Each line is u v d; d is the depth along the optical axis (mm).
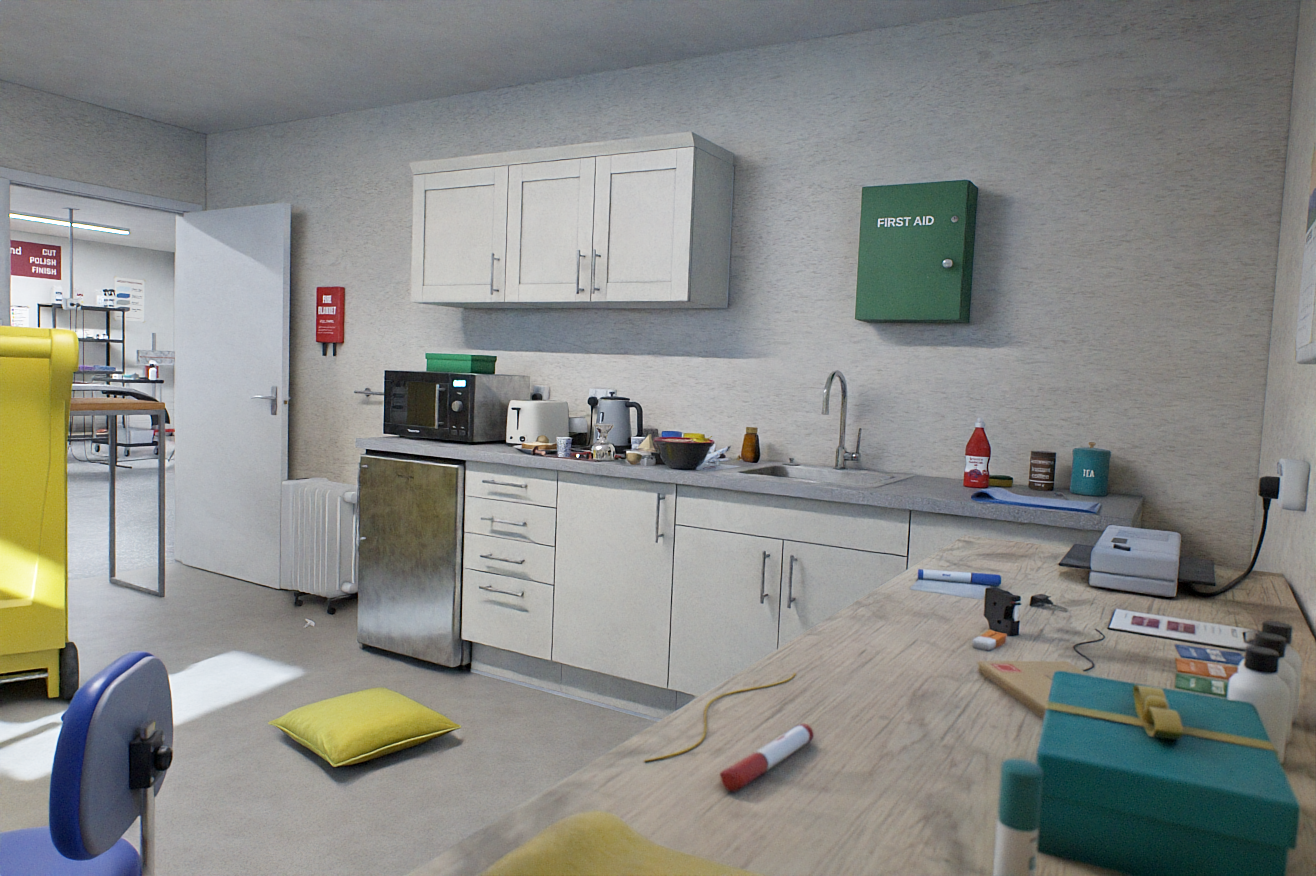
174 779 2638
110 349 12697
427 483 3605
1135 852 635
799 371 3453
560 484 3323
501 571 3482
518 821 677
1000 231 3068
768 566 2915
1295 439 1836
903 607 1368
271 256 4734
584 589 3287
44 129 4508
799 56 3403
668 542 3100
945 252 3014
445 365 3877
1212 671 1110
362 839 2351
